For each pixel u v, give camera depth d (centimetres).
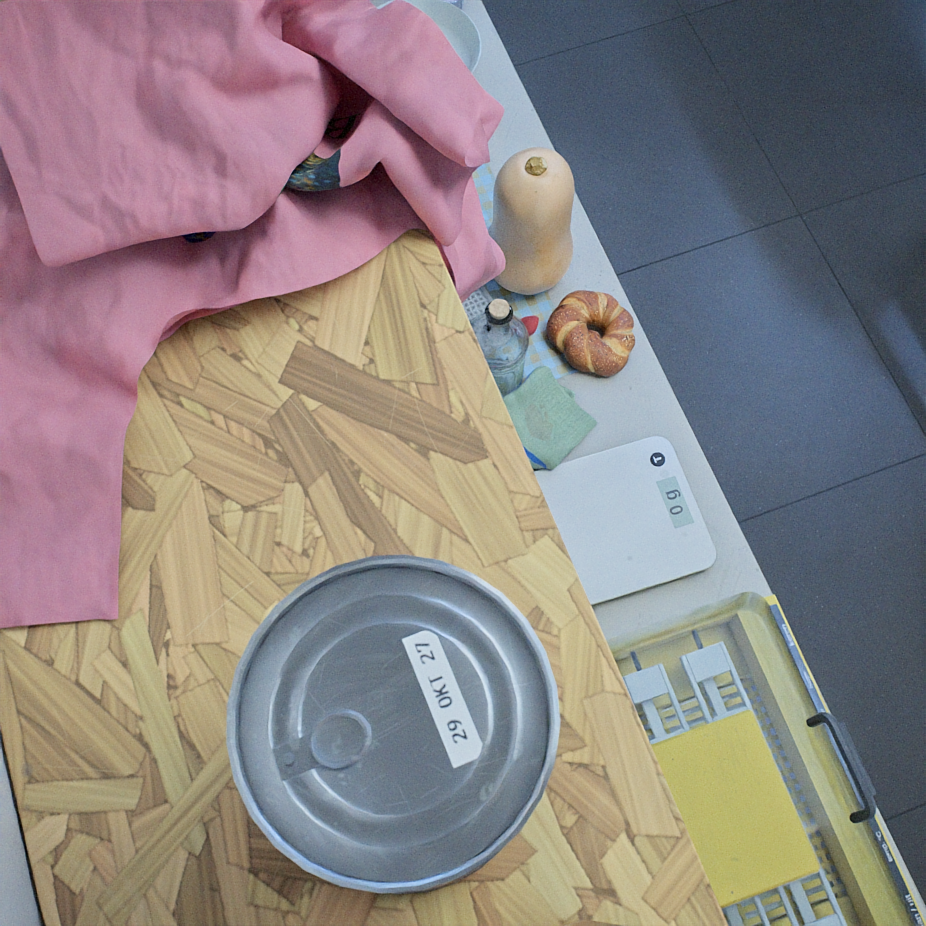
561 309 136.0
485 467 48.6
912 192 251.5
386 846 32.0
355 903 42.1
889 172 253.4
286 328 51.0
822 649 213.3
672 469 130.3
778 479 226.0
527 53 265.0
